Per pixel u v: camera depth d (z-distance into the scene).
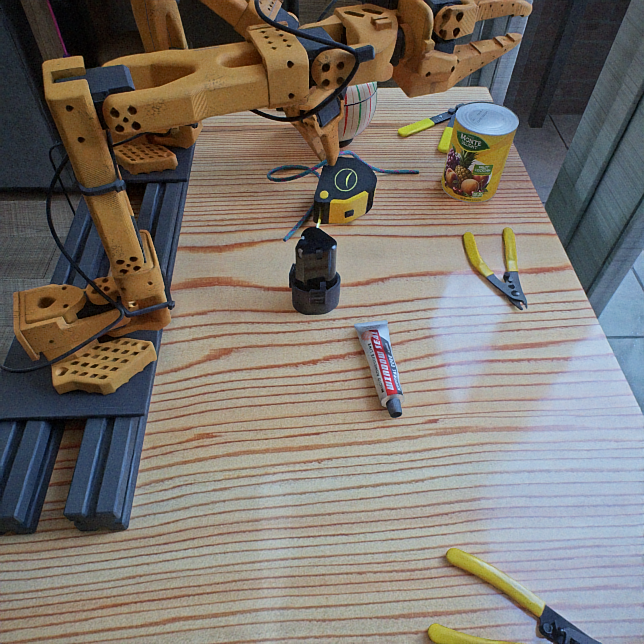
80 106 0.315
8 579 0.420
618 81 0.775
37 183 1.842
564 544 0.442
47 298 0.449
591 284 0.860
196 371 0.544
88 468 0.435
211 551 0.435
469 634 0.400
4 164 1.781
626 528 0.450
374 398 0.527
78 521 0.432
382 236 0.674
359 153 0.786
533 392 0.533
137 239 0.398
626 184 0.759
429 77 0.387
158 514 0.453
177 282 0.621
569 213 0.899
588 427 0.509
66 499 0.460
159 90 0.324
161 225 0.622
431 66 0.378
